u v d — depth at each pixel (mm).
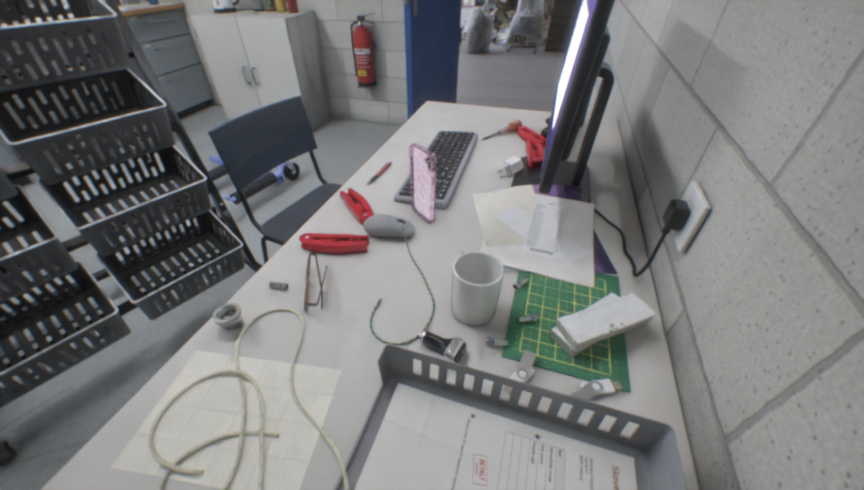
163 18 3165
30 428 1216
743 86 494
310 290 652
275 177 2349
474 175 974
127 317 1585
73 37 1044
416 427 450
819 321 300
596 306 554
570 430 450
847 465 254
